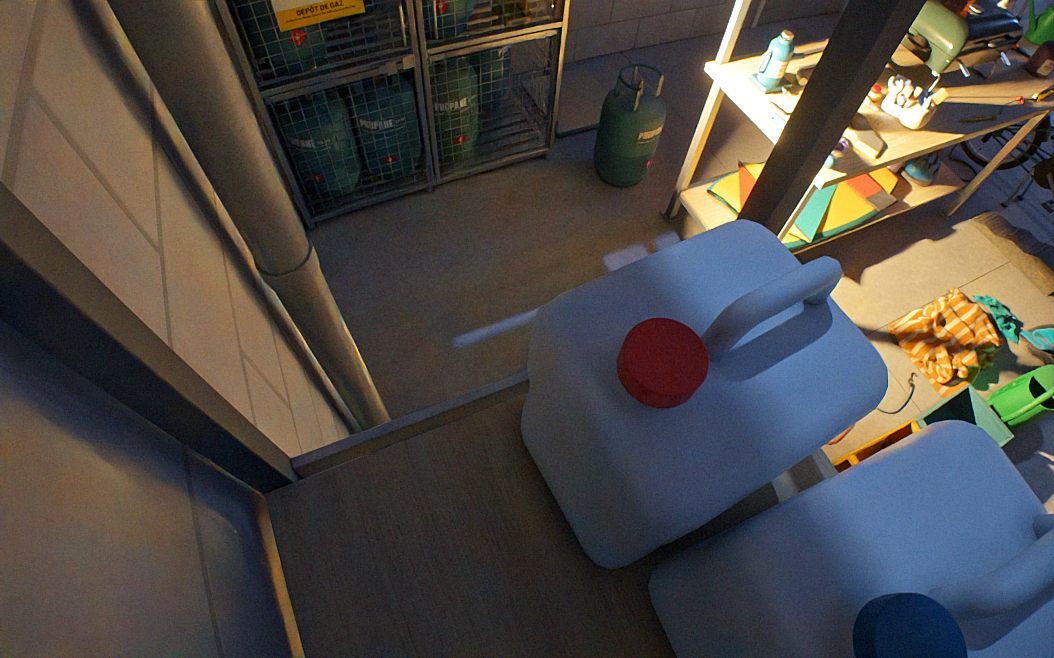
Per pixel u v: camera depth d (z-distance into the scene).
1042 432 2.168
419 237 2.585
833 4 3.822
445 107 2.416
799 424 0.348
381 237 2.578
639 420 0.347
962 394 2.124
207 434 0.412
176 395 0.355
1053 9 3.715
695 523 0.327
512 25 2.213
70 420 0.305
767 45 3.584
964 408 2.135
